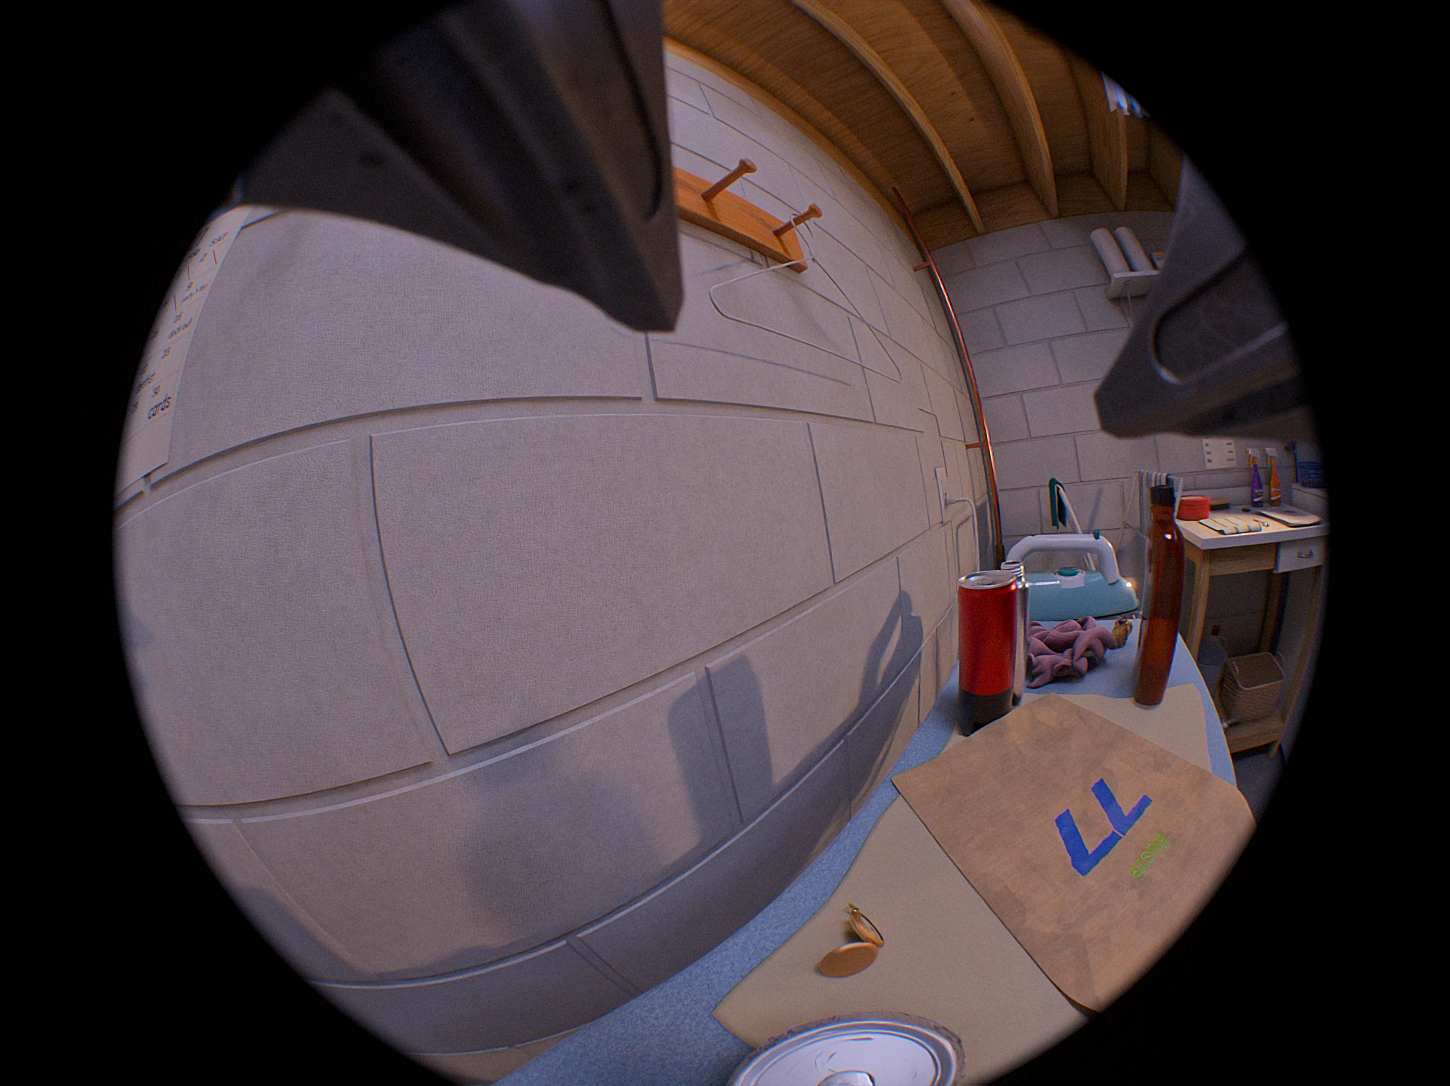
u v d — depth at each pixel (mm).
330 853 78
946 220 1109
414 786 140
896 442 602
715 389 319
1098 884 67
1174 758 100
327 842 80
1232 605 444
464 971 99
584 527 235
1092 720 211
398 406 154
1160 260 356
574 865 197
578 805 210
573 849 200
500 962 126
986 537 1263
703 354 312
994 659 260
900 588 573
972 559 1023
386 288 134
